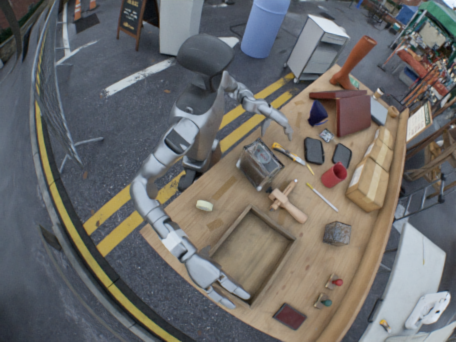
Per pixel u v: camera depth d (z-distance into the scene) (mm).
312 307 522
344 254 692
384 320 570
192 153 631
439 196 1375
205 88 490
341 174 865
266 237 640
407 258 858
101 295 535
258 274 550
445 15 2971
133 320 576
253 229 643
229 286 372
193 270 377
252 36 2522
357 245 733
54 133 624
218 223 619
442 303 466
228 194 696
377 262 597
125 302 654
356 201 846
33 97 957
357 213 834
